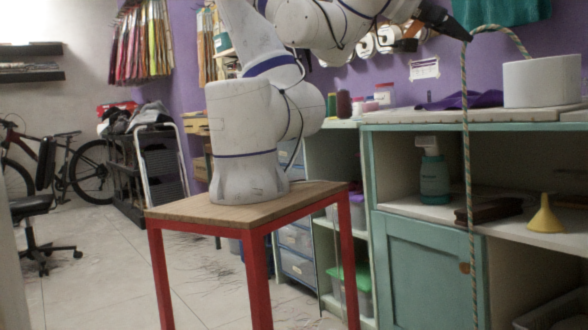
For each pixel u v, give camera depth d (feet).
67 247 10.218
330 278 6.591
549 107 3.188
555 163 4.634
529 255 4.152
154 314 7.040
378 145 4.939
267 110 3.432
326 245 6.513
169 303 3.624
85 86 16.457
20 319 0.687
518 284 4.097
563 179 4.592
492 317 3.938
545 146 4.694
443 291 4.303
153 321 6.806
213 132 3.438
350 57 7.000
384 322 5.120
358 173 6.720
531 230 3.613
